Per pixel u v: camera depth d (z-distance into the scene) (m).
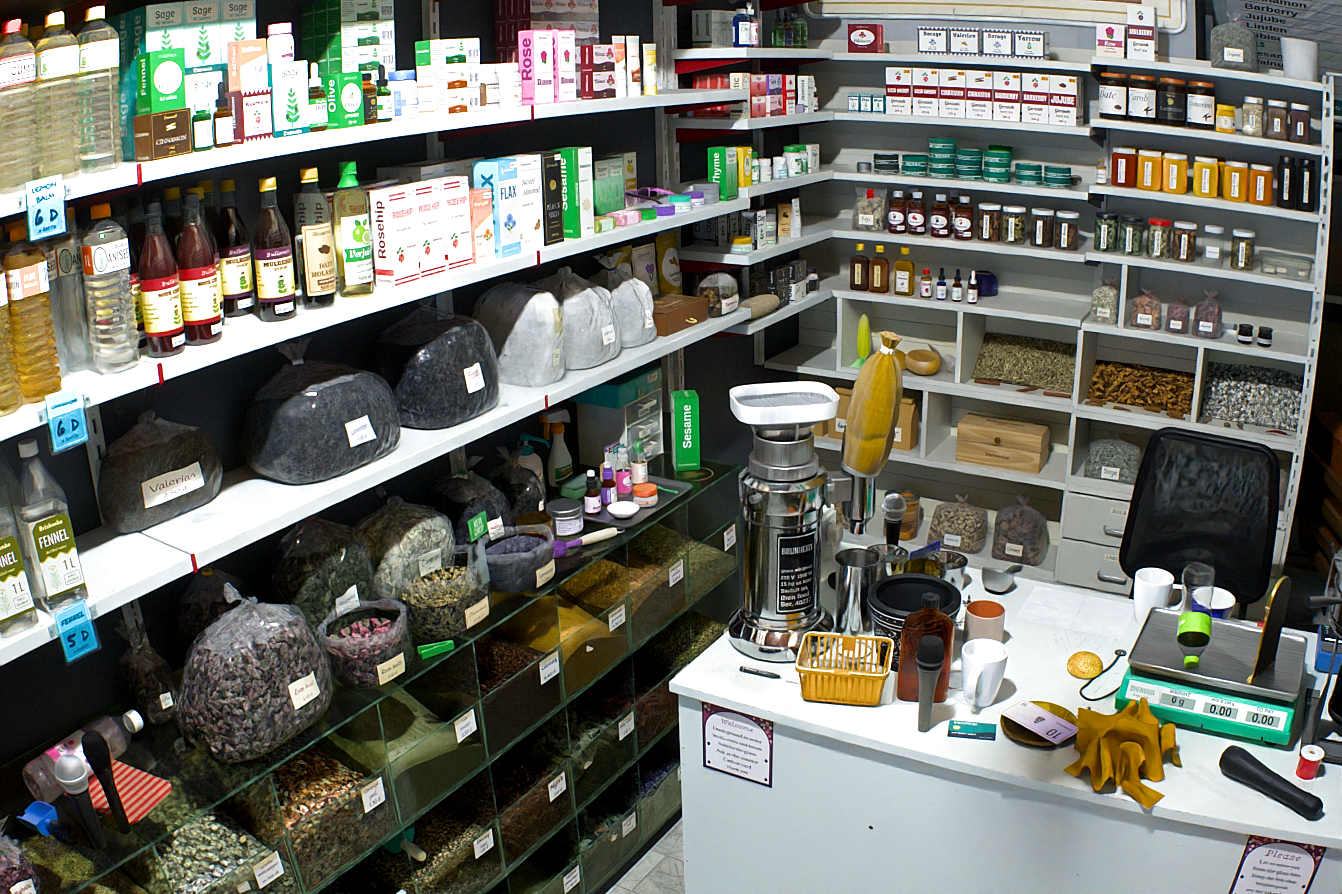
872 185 3.931
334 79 1.804
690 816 2.183
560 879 2.679
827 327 4.198
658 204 2.860
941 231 3.580
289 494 1.935
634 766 3.039
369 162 2.279
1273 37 3.457
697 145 3.427
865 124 3.871
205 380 2.000
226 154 1.619
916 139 3.792
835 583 2.415
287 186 2.095
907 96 3.489
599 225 2.570
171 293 1.592
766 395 2.126
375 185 2.124
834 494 2.112
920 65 3.696
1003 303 3.617
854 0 3.735
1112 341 3.650
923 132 3.771
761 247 3.346
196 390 1.985
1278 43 3.481
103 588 1.560
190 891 1.617
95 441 1.765
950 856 1.886
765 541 2.082
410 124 1.968
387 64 2.033
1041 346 3.755
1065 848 1.758
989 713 1.934
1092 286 3.630
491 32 2.528
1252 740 1.770
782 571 2.092
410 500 2.572
